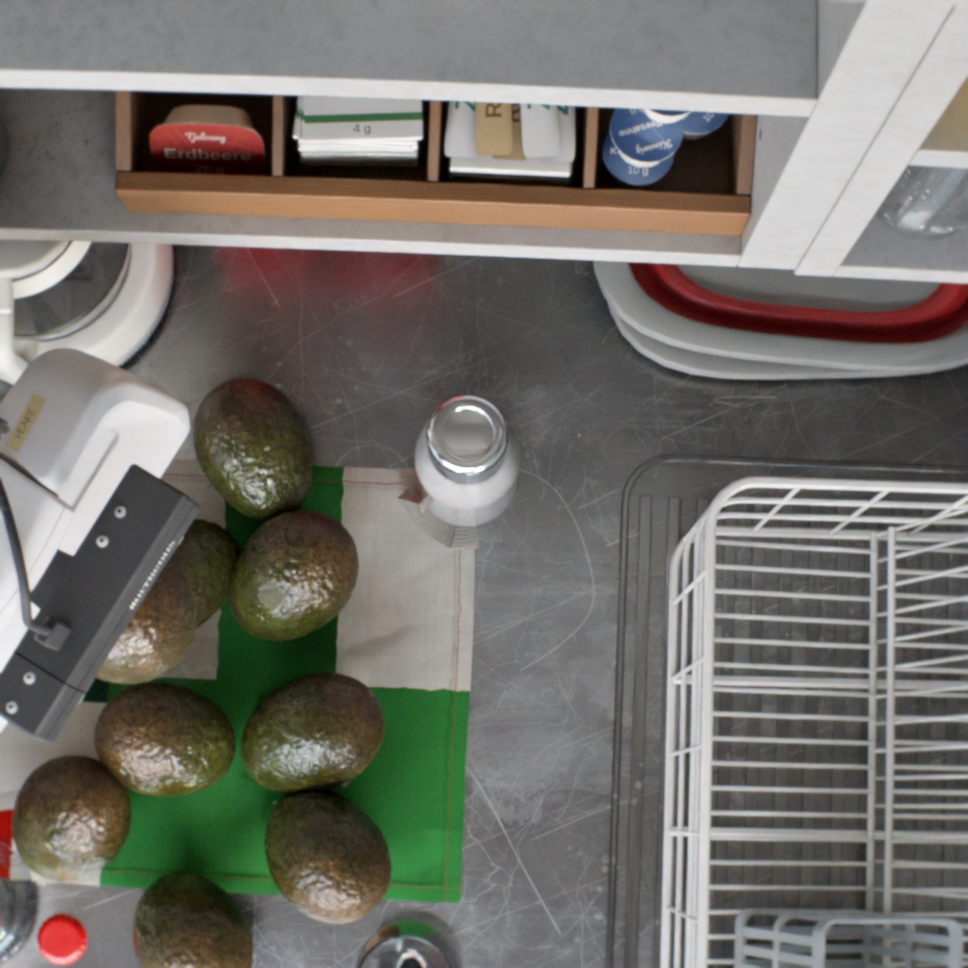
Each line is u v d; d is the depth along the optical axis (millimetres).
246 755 1304
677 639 1349
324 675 1301
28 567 875
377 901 1280
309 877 1262
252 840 1335
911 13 695
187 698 1286
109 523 930
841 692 1328
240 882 1331
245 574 1302
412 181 981
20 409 973
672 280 1352
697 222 994
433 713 1348
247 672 1352
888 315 1358
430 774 1343
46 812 1259
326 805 1287
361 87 795
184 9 792
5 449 916
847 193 902
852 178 882
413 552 1363
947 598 1323
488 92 795
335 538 1296
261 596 1295
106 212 1015
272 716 1289
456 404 1204
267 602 1295
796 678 1341
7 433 971
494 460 1201
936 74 752
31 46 790
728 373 1356
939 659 1251
